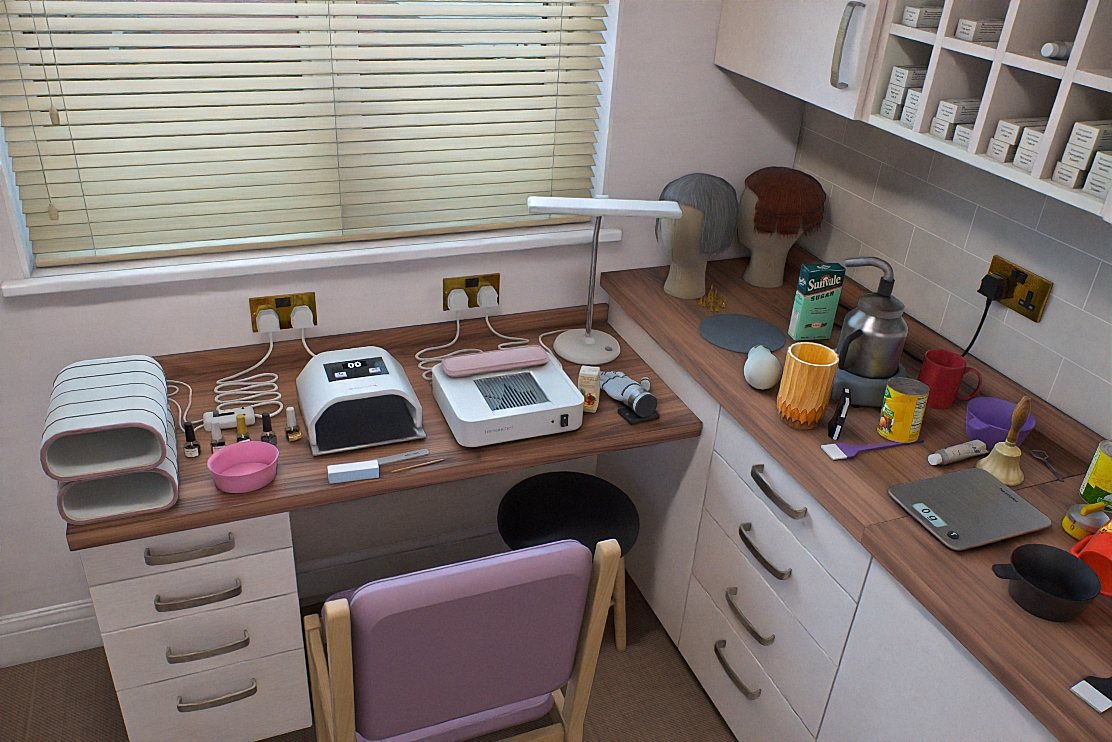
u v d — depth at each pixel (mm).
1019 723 1262
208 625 1786
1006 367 1828
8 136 1725
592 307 2189
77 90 1728
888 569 1433
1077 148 1336
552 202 1950
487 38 1979
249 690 1869
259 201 1974
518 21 1995
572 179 2239
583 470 2595
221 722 1924
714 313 2150
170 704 1848
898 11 1625
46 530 2103
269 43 1811
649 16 2042
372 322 2156
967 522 1468
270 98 1870
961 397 1829
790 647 1784
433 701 1451
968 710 1351
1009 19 1399
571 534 2079
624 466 2427
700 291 2221
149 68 1767
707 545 2049
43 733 2064
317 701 1962
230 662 1853
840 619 1618
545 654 1488
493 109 2048
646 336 2196
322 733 2018
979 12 1526
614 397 1989
